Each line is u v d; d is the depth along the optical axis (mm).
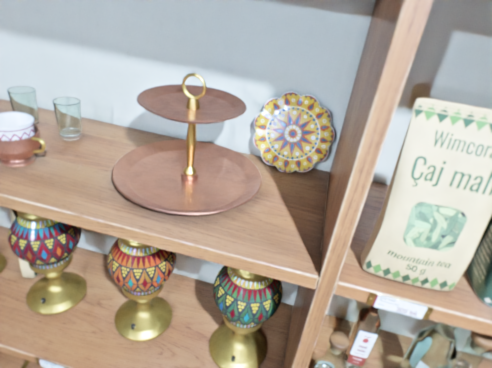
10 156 565
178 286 910
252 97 682
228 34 639
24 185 546
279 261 476
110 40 693
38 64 752
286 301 906
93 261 945
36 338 745
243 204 578
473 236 418
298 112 659
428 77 599
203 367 737
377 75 357
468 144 385
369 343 720
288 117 664
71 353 727
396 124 645
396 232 435
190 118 515
